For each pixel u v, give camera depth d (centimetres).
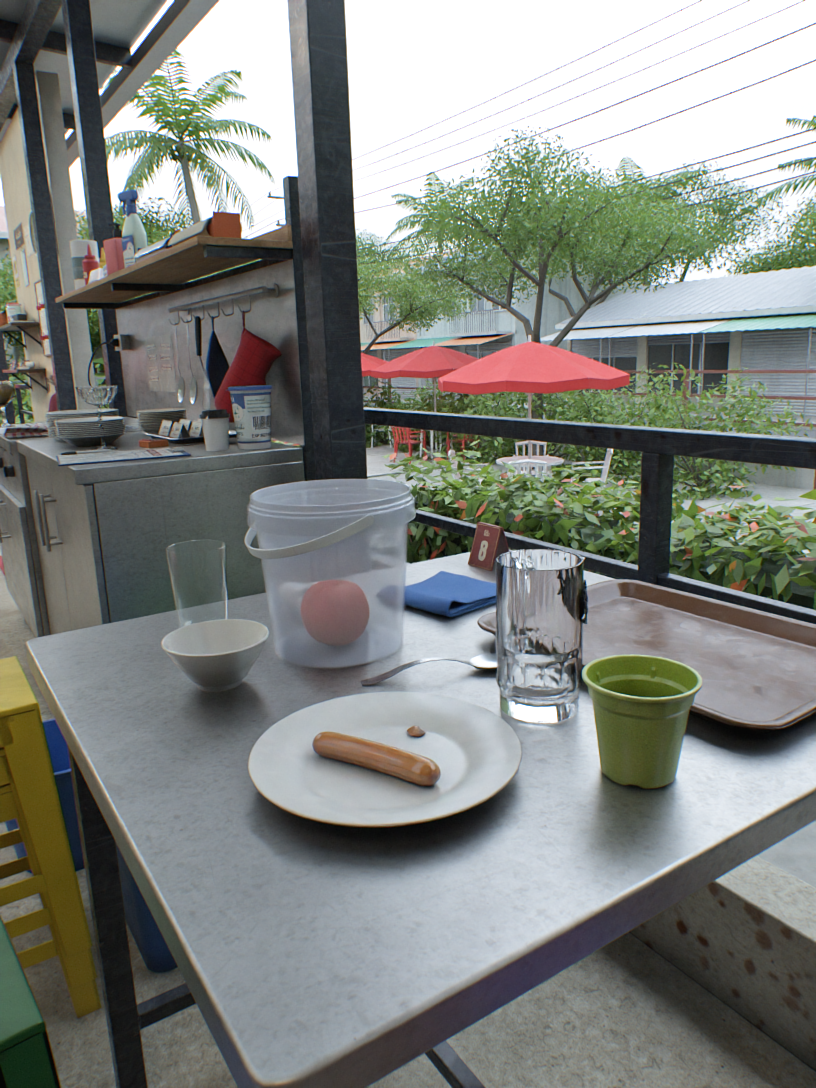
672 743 62.2
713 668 86.0
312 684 86.0
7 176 616.1
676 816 59.5
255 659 85.2
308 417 218.5
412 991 43.9
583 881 52.5
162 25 441.5
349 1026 41.7
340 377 196.0
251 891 52.6
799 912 124.8
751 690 80.2
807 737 70.8
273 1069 39.3
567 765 67.4
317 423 202.3
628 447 139.5
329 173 185.3
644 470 137.3
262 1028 41.8
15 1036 78.6
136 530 198.8
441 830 58.7
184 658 81.1
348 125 185.9
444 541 413.3
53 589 262.8
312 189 186.1
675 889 54.2
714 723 73.7
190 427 259.6
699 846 55.8
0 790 125.2
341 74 182.8
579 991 138.7
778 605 120.8
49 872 130.2
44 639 103.1
